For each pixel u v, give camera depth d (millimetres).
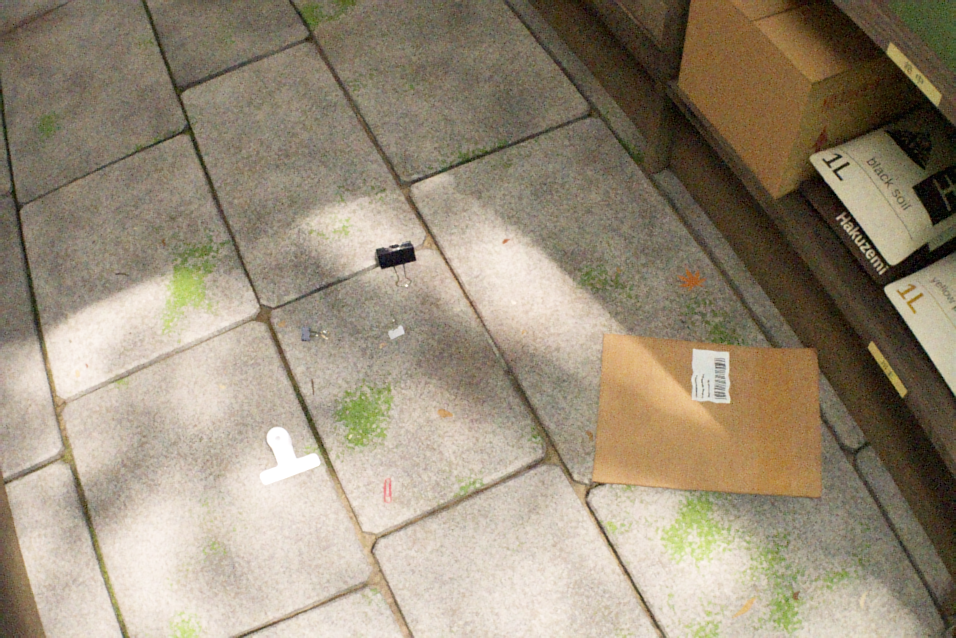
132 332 1277
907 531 1053
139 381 1235
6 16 1725
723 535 1077
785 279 1186
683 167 1335
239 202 1391
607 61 1419
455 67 1519
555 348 1229
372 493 1135
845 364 1117
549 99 1468
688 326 1235
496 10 1594
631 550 1077
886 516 1078
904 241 958
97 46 1627
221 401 1213
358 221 1358
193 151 1455
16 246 1378
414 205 1382
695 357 1202
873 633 988
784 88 971
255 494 1141
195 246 1351
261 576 1083
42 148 1491
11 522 1114
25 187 1445
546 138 1424
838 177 1003
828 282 1031
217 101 1513
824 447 1127
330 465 1177
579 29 1461
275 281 1310
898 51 746
